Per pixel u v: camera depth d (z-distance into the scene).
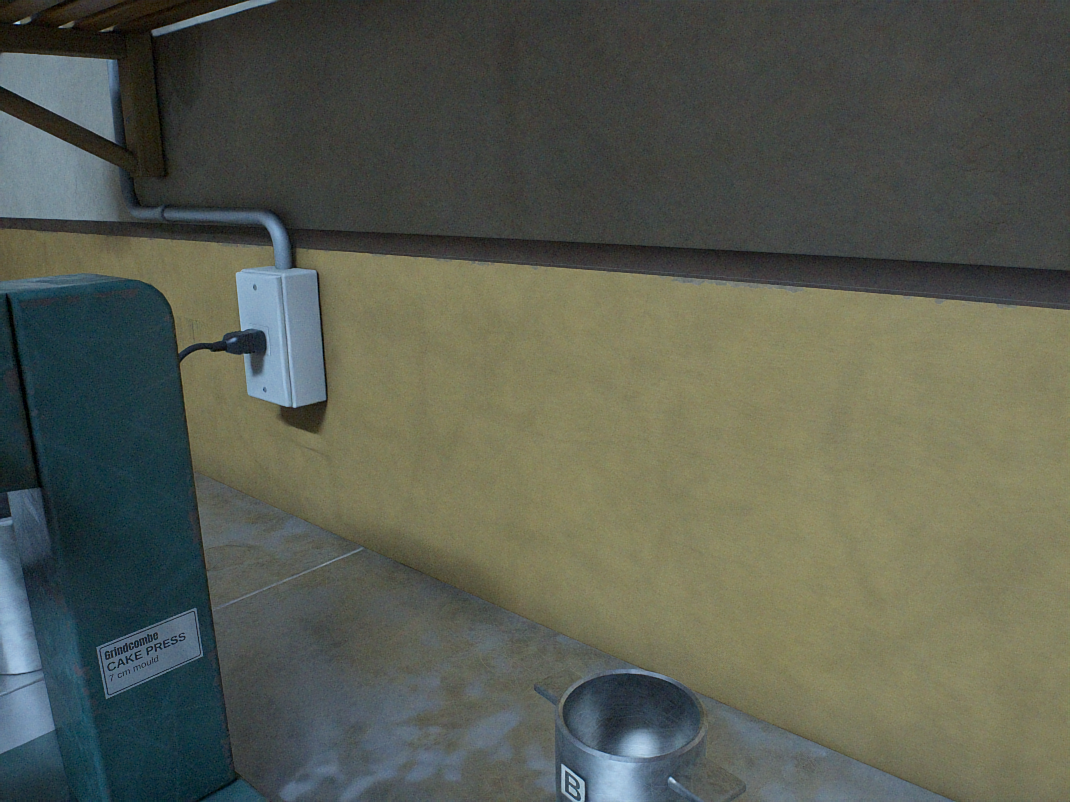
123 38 0.853
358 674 0.590
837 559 0.479
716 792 0.398
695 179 0.491
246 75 0.776
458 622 0.659
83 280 0.370
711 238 0.492
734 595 0.532
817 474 0.477
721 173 0.479
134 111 0.875
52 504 0.356
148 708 0.404
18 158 1.215
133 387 0.375
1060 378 0.385
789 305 0.468
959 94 0.389
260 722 0.537
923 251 0.415
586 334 0.569
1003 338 0.398
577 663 0.600
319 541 0.810
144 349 0.376
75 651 0.374
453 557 0.714
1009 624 0.422
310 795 0.471
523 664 0.600
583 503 0.602
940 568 0.441
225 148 0.825
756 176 0.466
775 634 0.517
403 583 0.724
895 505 0.450
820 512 0.481
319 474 0.828
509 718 0.540
